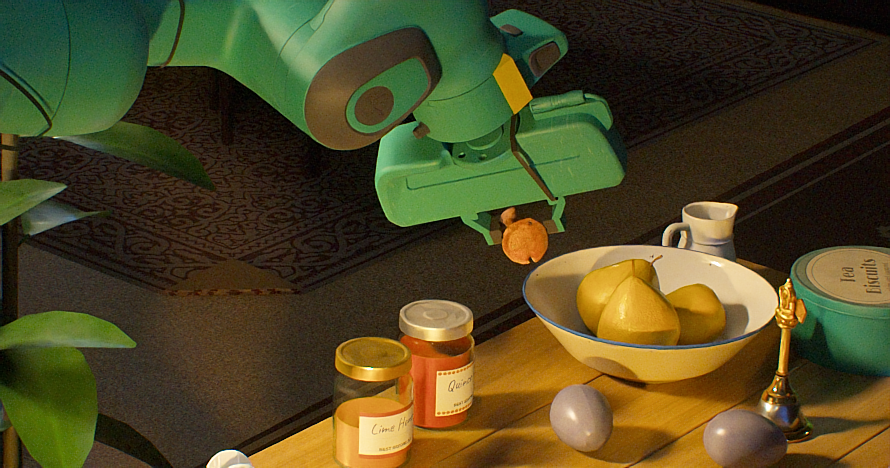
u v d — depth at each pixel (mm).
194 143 5443
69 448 2555
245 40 2018
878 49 6182
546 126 2079
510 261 4930
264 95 2018
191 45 2004
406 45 1961
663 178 5356
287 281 4778
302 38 1972
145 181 5235
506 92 2043
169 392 4368
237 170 5307
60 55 1797
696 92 5838
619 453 2546
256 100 5700
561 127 2075
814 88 5907
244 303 4713
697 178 5362
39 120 1816
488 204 2138
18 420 2545
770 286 2743
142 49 1852
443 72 2007
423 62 1970
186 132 5502
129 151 2584
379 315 4683
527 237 2155
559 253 4973
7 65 1777
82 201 5126
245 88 5770
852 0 6290
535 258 2164
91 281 4783
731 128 5646
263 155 5390
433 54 1984
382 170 2113
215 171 5298
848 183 5349
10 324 2556
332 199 5176
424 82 1980
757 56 6087
